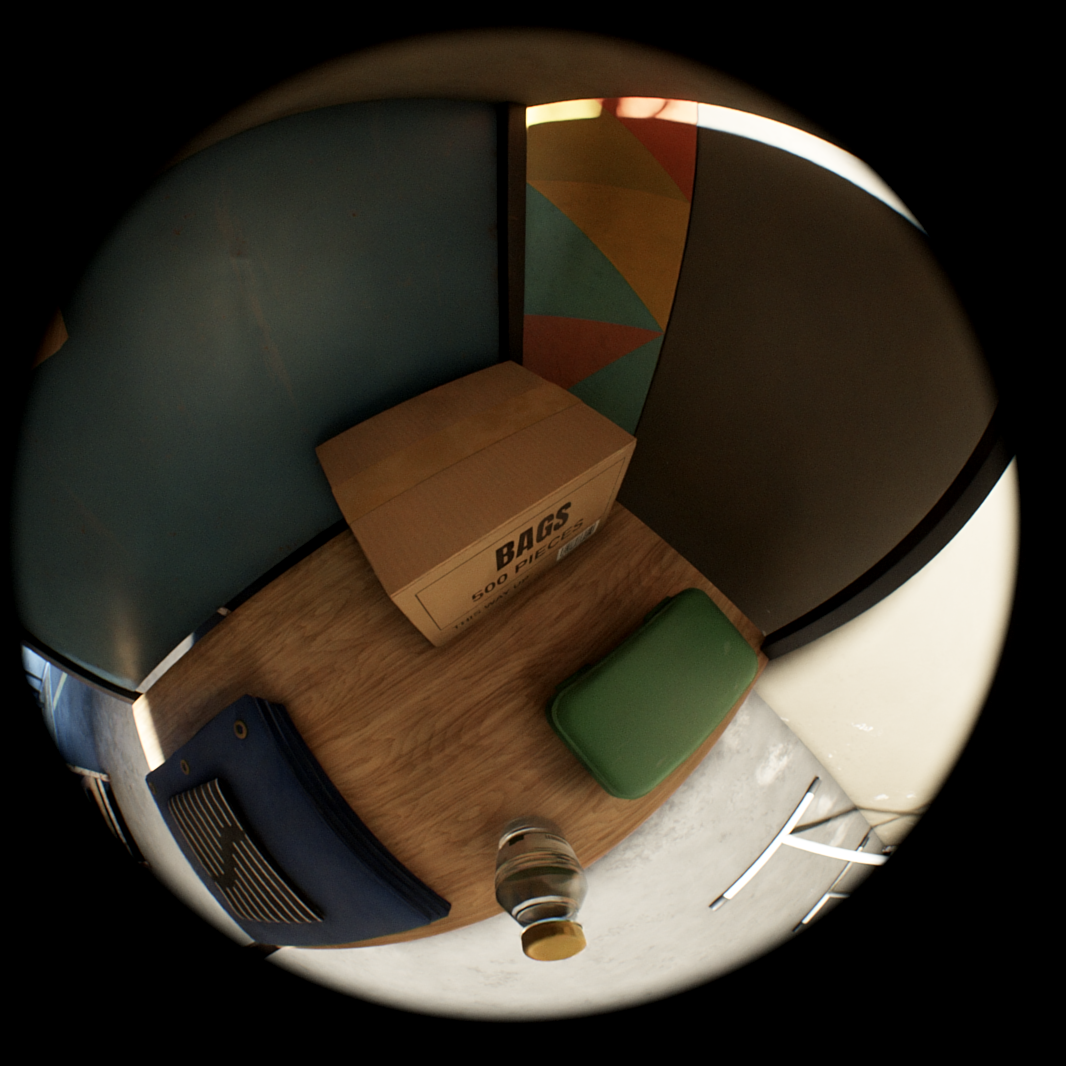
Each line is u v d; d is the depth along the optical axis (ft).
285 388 0.844
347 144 0.298
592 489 0.997
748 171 0.253
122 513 0.505
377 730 0.916
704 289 0.735
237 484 0.908
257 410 0.813
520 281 1.086
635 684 0.807
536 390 1.110
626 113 0.285
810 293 0.436
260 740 0.665
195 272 0.328
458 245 0.859
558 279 1.157
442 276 0.930
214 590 1.042
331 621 1.145
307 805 0.566
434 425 0.999
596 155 0.542
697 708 0.744
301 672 1.010
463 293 1.041
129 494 0.513
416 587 0.715
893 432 0.406
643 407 1.292
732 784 1.160
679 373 1.042
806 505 0.849
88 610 0.374
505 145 0.519
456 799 0.785
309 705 0.937
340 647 1.086
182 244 0.216
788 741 1.233
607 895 0.793
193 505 0.786
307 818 0.531
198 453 0.711
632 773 0.653
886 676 0.561
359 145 0.324
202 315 0.450
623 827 0.695
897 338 0.237
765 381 0.770
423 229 0.733
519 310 1.203
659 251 0.746
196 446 0.691
